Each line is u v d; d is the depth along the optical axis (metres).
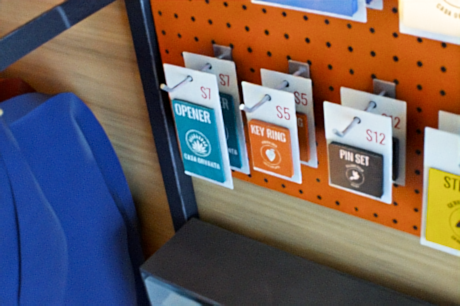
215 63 0.797
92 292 1.058
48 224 0.946
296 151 0.748
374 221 0.825
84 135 1.026
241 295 0.895
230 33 0.799
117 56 0.971
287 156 0.750
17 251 0.923
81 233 1.012
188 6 0.814
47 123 0.935
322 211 0.899
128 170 1.106
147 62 0.893
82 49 1.009
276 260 0.939
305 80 0.734
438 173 0.649
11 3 1.054
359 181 0.707
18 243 0.923
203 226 1.013
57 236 0.967
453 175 0.639
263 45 0.780
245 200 0.977
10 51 0.725
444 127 0.662
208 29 0.816
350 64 0.725
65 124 0.949
